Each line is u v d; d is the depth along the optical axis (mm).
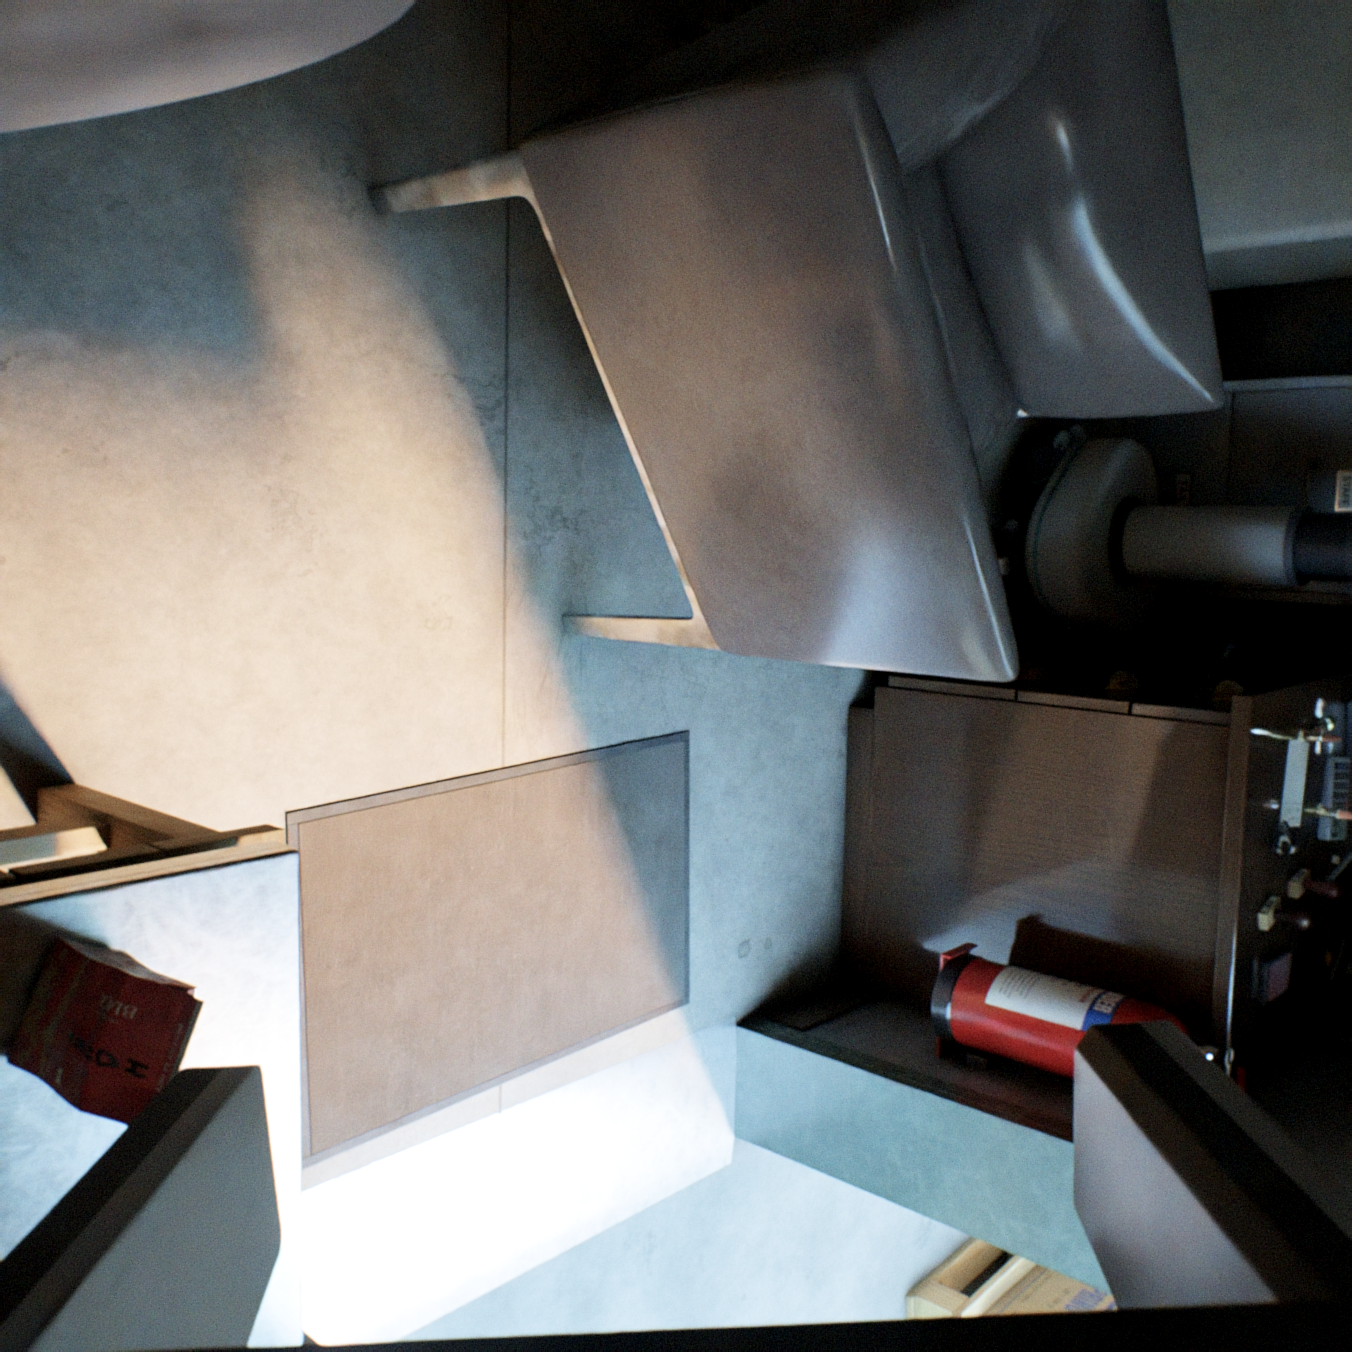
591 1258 2128
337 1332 1766
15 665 1394
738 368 1429
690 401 1503
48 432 1399
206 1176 112
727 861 2297
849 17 1284
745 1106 2345
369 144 1654
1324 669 3212
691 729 2197
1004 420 1953
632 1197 2183
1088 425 3090
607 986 2094
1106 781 2184
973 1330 61
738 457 1510
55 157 1380
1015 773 2294
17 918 949
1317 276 3106
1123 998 2052
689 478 1583
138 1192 101
